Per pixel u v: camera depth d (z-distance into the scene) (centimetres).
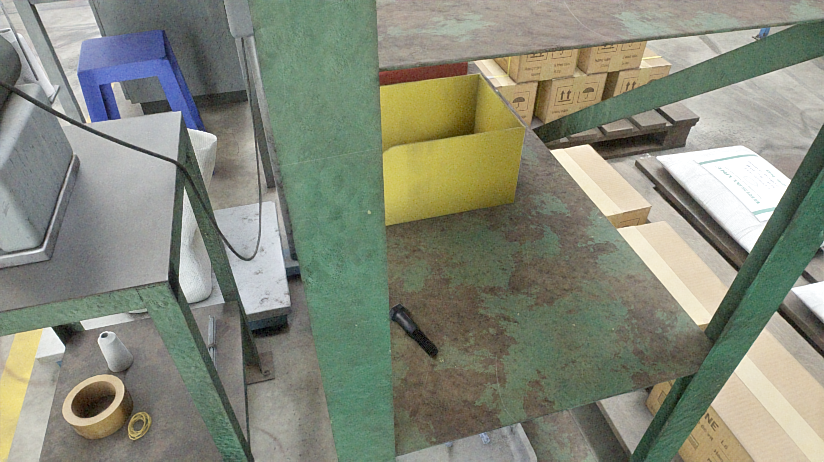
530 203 61.6
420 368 45.0
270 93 18.4
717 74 41.9
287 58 17.8
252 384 132.4
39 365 135.8
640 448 61.6
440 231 57.9
